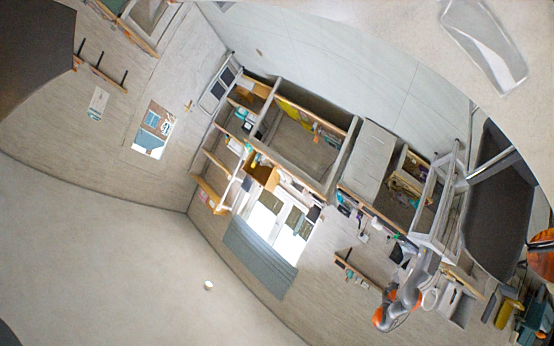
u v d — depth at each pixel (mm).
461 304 1467
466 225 436
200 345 1368
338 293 2352
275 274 2672
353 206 2126
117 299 1085
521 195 295
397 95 1393
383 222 1869
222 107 3359
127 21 1197
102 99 1573
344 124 2608
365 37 1170
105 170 1878
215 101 3166
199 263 2519
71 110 1245
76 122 1345
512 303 794
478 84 169
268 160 2818
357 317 2176
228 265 3010
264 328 2167
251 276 2838
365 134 2000
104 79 1451
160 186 2805
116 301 1061
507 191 358
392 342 1887
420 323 1788
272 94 2641
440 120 1166
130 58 1705
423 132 1458
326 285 2435
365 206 1844
